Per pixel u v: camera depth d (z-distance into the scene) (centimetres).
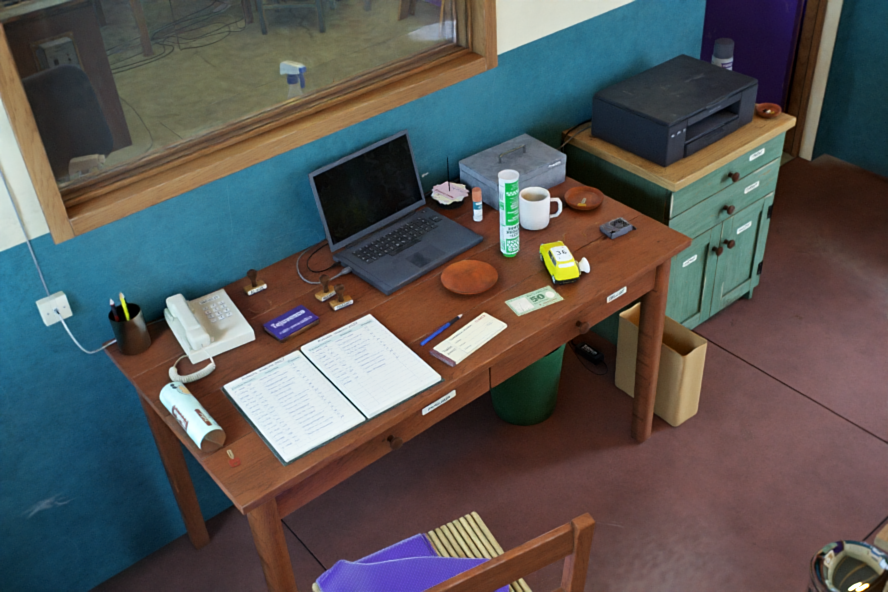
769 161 304.9
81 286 216.8
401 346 216.9
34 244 205.0
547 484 280.4
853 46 392.7
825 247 368.0
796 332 328.7
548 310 226.6
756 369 314.8
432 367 212.6
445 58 262.4
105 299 222.3
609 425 298.2
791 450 285.4
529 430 298.6
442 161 273.2
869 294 343.1
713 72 295.1
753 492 273.4
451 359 212.9
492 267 239.0
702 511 269.0
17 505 232.3
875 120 399.1
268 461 192.5
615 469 283.5
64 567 250.6
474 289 234.2
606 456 287.9
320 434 196.3
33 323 213.2
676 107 277.5
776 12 393.5
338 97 245.8
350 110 242.4
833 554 221.4
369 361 213.4
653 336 264.8
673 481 278.4
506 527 268.6
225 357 219.7
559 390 312.4
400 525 271.4
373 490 282.5
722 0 409.6
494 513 272.9
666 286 256.8
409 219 259.6
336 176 243.3
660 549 259.4
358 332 221.9
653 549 259.6
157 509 262.6
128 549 262.4
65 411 229.1
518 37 270.8
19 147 192.8
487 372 222.3
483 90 271.0
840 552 221.4
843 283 349.2
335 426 197.9
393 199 256.5
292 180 241.8
